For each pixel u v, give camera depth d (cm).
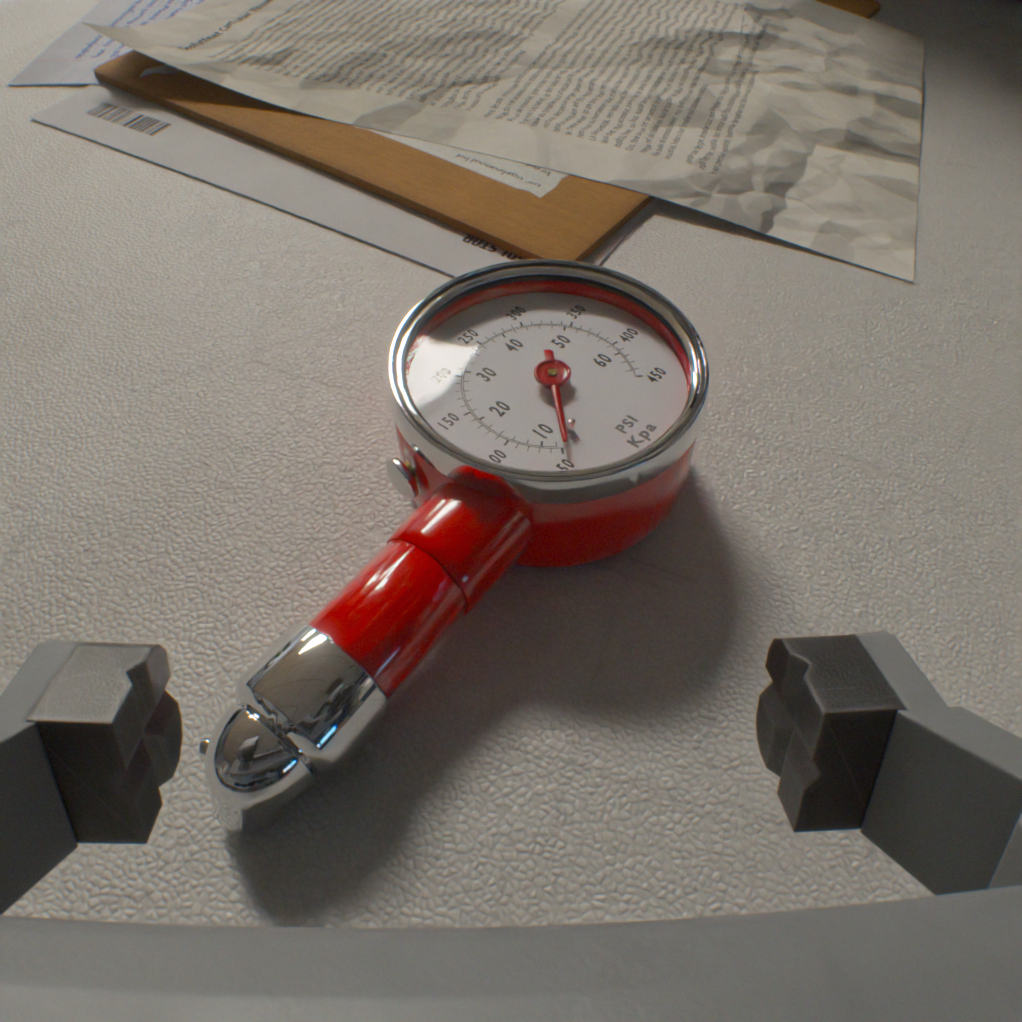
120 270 22.3
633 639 16.2
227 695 15.0
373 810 13.9
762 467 19.1
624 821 14.0
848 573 17.4
